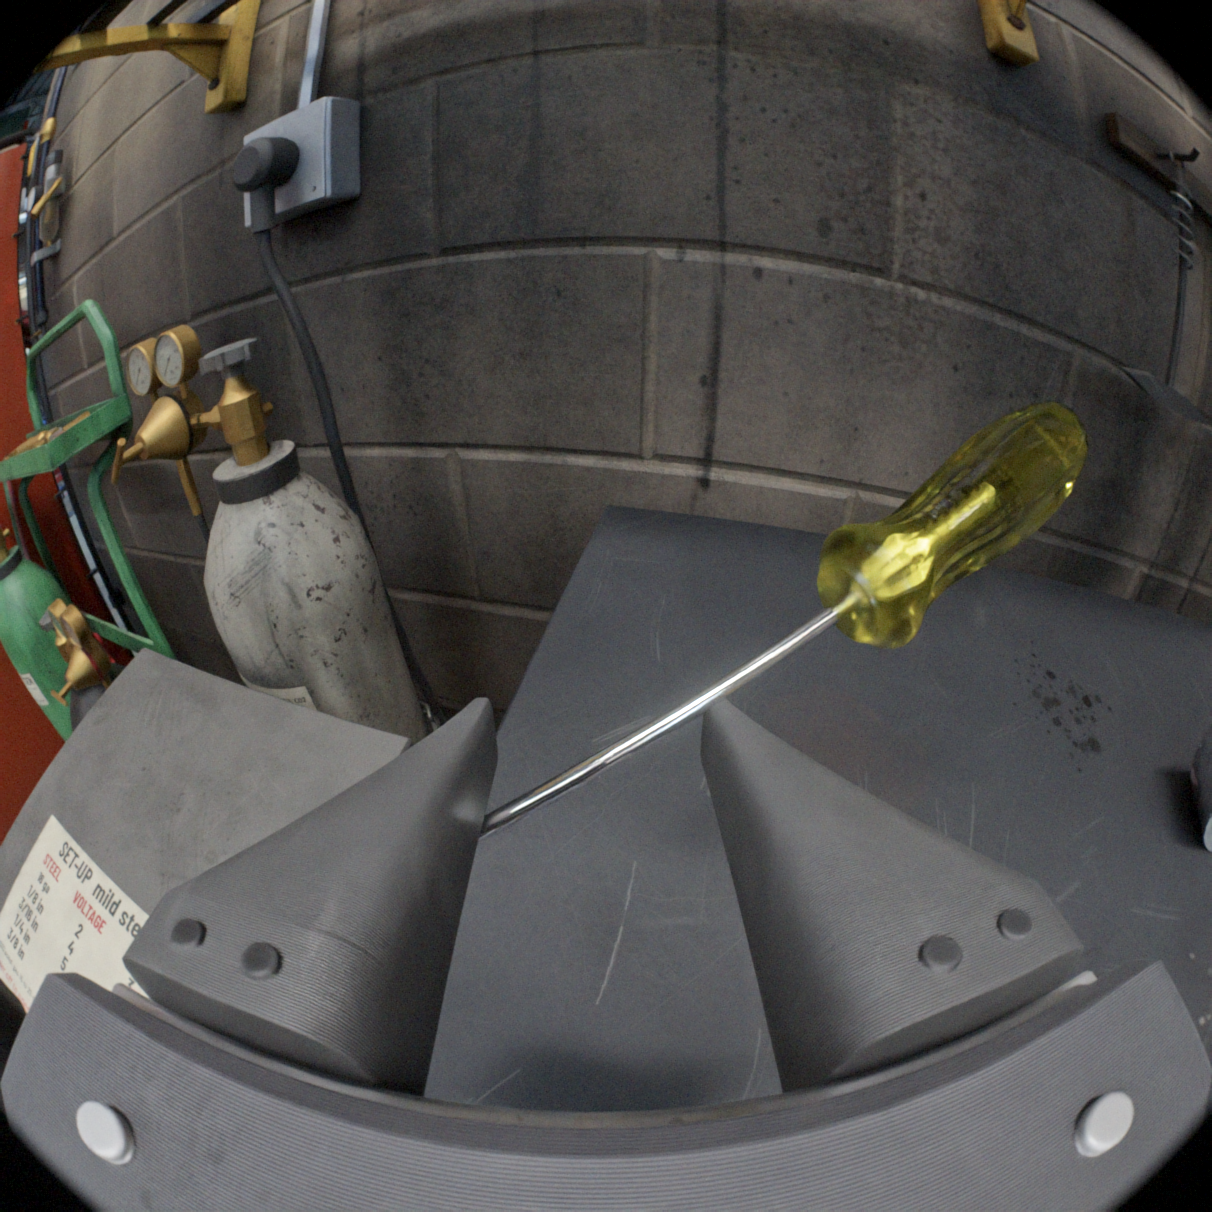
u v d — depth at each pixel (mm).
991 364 356
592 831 228
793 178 313
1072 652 308
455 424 524
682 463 503
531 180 357
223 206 382
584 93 295
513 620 672
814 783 69
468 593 664
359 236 407
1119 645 311
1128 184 167
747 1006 162
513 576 629
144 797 302
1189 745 216
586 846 222
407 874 54
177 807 302
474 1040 151
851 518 492
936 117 229
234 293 459
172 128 289
